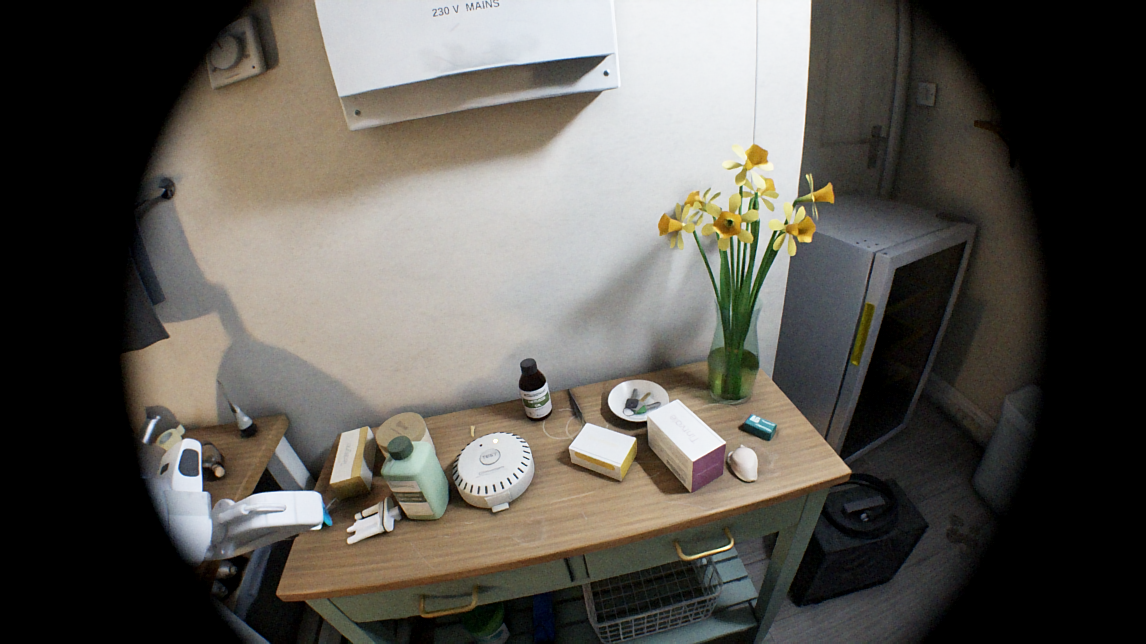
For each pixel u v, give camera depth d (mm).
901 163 1547
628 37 548
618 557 583
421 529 571
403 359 737
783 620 1018
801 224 506
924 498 1244
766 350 885
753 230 606
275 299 637
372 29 401
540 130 591
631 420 682
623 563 595
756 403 715
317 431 781
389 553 540
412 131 559
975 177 1231
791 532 669
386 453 630
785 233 517
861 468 1396
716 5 542
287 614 705
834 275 1115
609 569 597
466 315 716
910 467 1359
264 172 543
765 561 1172
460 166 595
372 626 622
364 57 413
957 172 1301
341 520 592
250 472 614
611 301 755
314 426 774
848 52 1337
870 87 1413
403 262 650
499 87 484
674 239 606
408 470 529
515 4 416
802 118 646
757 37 573
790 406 697
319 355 702
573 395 790
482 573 523
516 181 621
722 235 498
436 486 573
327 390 740
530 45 439
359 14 391
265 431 699
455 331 728
